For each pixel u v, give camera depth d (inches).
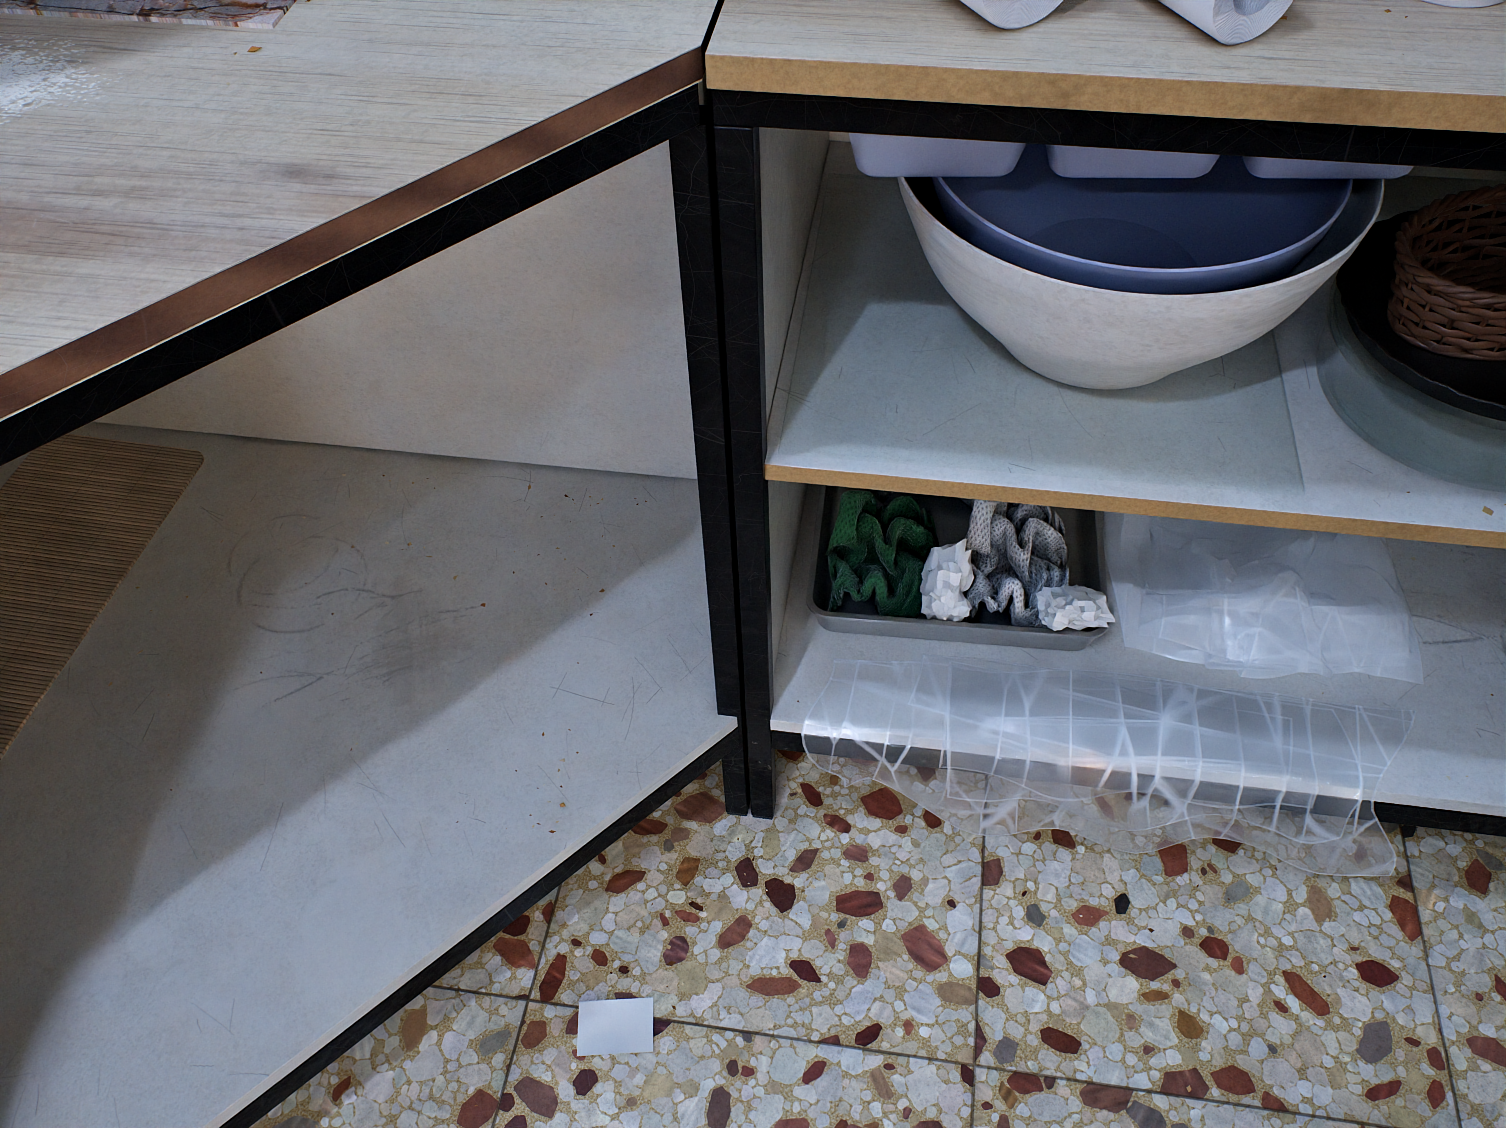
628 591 54.35
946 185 36.97
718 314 35.15
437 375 55.93
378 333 54.59
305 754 49.33
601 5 30.48
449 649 52.53
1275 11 28.28
